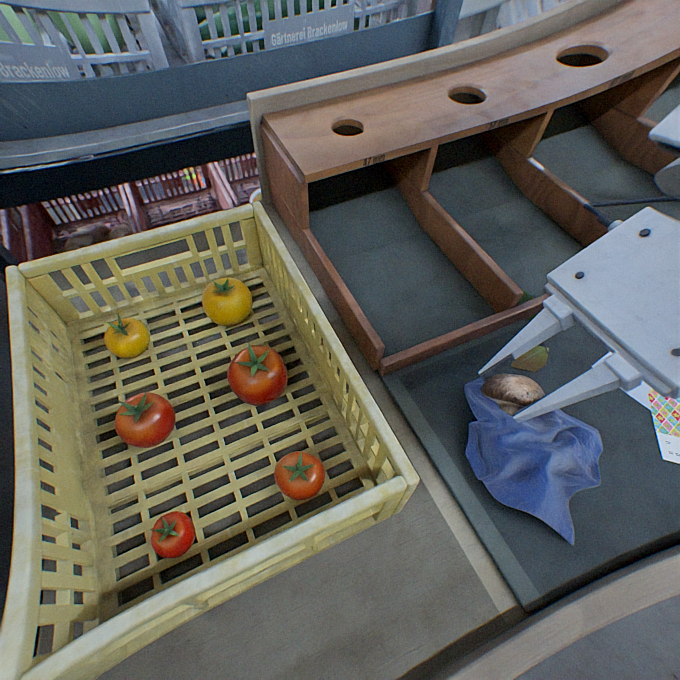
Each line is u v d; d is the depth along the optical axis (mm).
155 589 389
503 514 430
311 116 602
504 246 651
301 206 566
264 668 369
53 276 629
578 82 638
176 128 639
